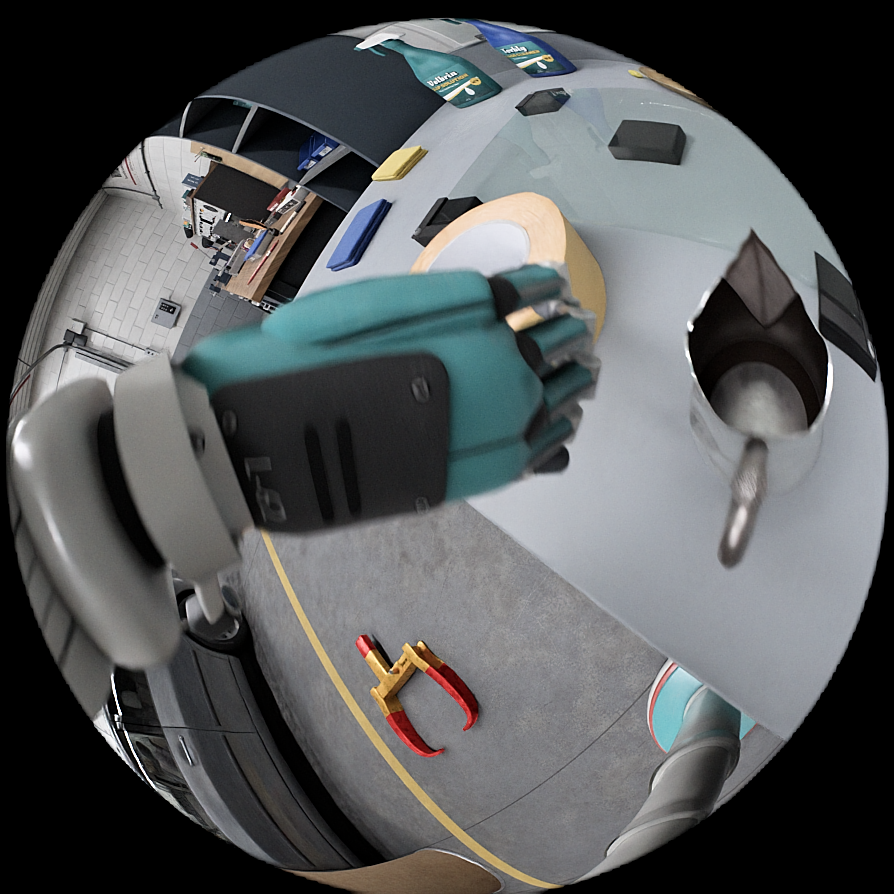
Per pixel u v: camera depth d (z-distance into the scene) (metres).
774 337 0.101
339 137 0.503
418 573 1.463
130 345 3.458
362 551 1.728
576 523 0.174
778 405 0.110
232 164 1.309
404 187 0.430
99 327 2.988
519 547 1.203
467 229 0.209
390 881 0.552
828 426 0.093
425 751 1.141
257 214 1.680
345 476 0.063
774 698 0.077
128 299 3.160
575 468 0.182
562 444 0.102
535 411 0.077
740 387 0.124
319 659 1.771
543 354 0.075
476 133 0.358
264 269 0.955
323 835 1.034
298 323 0.056
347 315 0.057
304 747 1.706
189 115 0.318
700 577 0.127
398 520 1.615
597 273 0.185
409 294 0.059
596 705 0.868
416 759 1.198
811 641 0.074
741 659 0.100
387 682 1.318
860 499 0.071
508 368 0.067
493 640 1.165
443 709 1.202
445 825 0.981
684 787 0.211
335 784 1.454
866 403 0.070
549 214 0.166
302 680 1.843
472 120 0.384
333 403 0.057
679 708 0.600
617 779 0.709
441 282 0.061
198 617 0.098
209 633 0.101
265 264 0.982
